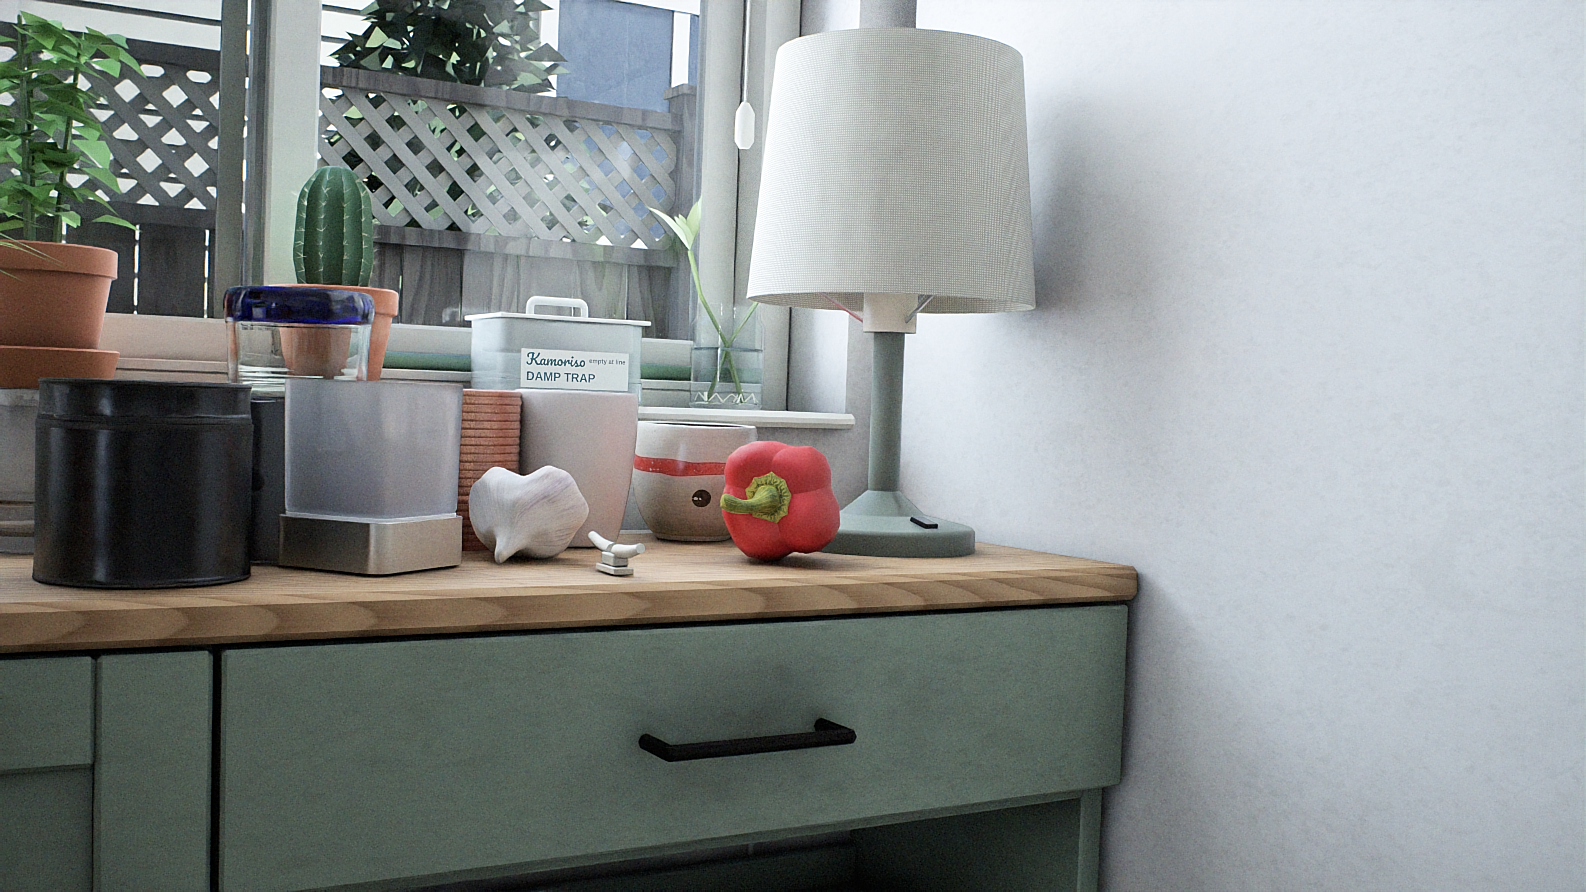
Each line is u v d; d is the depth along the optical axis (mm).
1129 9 997
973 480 1138
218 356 1074
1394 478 815
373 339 1035
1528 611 745
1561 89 732
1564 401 730
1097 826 993
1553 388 735
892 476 1035
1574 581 724
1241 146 912
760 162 1289
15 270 898
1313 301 864
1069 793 979
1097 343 1021
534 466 958
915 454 1204
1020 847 1040
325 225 1023
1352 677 837
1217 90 929
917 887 1144
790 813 848
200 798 684
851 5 1232
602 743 787
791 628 843
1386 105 821
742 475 904
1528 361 747
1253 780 898
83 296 924
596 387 1116
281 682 701
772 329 1298
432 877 761
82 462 694
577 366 1107
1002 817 1057
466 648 746
